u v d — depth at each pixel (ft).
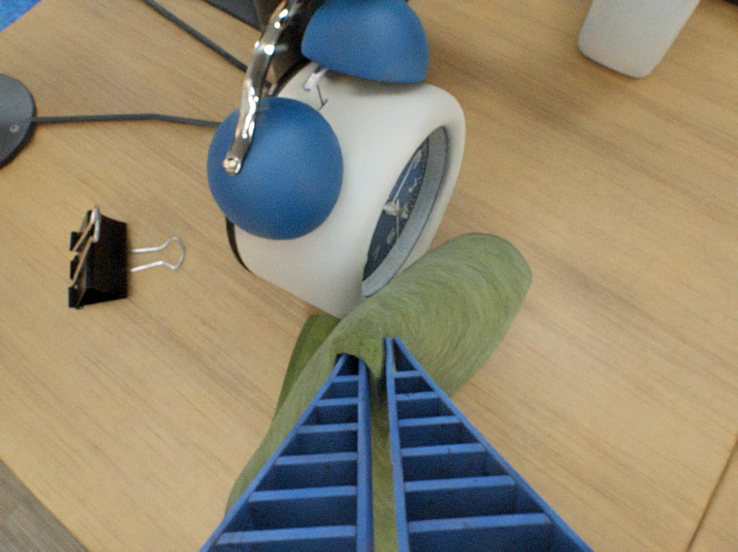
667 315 0.944
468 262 0.765
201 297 1.003
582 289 0.971
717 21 1.210
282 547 0.280
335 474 0.330
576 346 0.930
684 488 0.832
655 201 1.035
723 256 0.983
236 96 1.194
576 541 0.259
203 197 1.092
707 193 1.036
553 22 1.234
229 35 1.270
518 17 1.246
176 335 0.976
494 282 0.763
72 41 1.289
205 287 1.011
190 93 1.204
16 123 1.171
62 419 0.925
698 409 0.878
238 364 0.948
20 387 0.952
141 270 1.033
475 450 0.321
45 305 1.013
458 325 0.615
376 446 0.465
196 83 1.215
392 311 0.484
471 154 1.100
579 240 1.010
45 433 0.917
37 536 3.607
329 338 0.502
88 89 1.225
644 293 0.962
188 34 1.278
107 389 0.942
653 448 0.858
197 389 0.934
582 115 1.125
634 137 1.096
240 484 0.705
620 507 0.826
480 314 0.682
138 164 1.133
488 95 1.159
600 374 0.909
